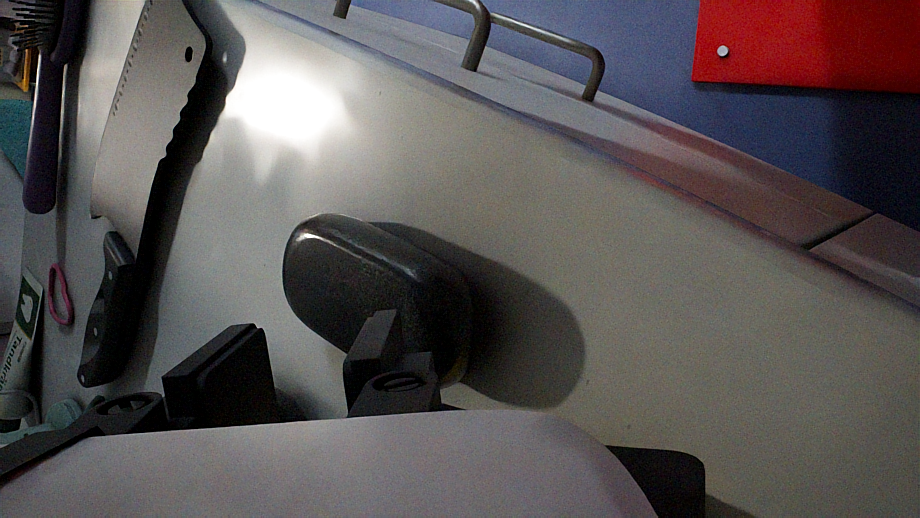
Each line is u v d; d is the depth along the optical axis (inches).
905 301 6.37
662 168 9.83
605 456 2.23
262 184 11.90
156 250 14.84
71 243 18.41
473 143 8.81
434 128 9.21
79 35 16.78
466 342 8.19
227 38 12.31
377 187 10.02
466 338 8.17
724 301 6.90
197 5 12.94
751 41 36.69
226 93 12.45
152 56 13.31
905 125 32.53
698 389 7.16
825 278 6.28
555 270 8.20
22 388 21.24
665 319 7.34
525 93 13.75
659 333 7.40
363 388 3.88
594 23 43.37
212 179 13.00
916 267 10.61
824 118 35.06
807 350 6.39
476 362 9.11
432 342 8.13
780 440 6.62
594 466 2.08
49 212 19.45
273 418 5.60
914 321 5.81
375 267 8.57
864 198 34.15
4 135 38.21
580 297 8.01
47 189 18.01
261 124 11.78
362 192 10.24
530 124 8.45
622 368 7.73
